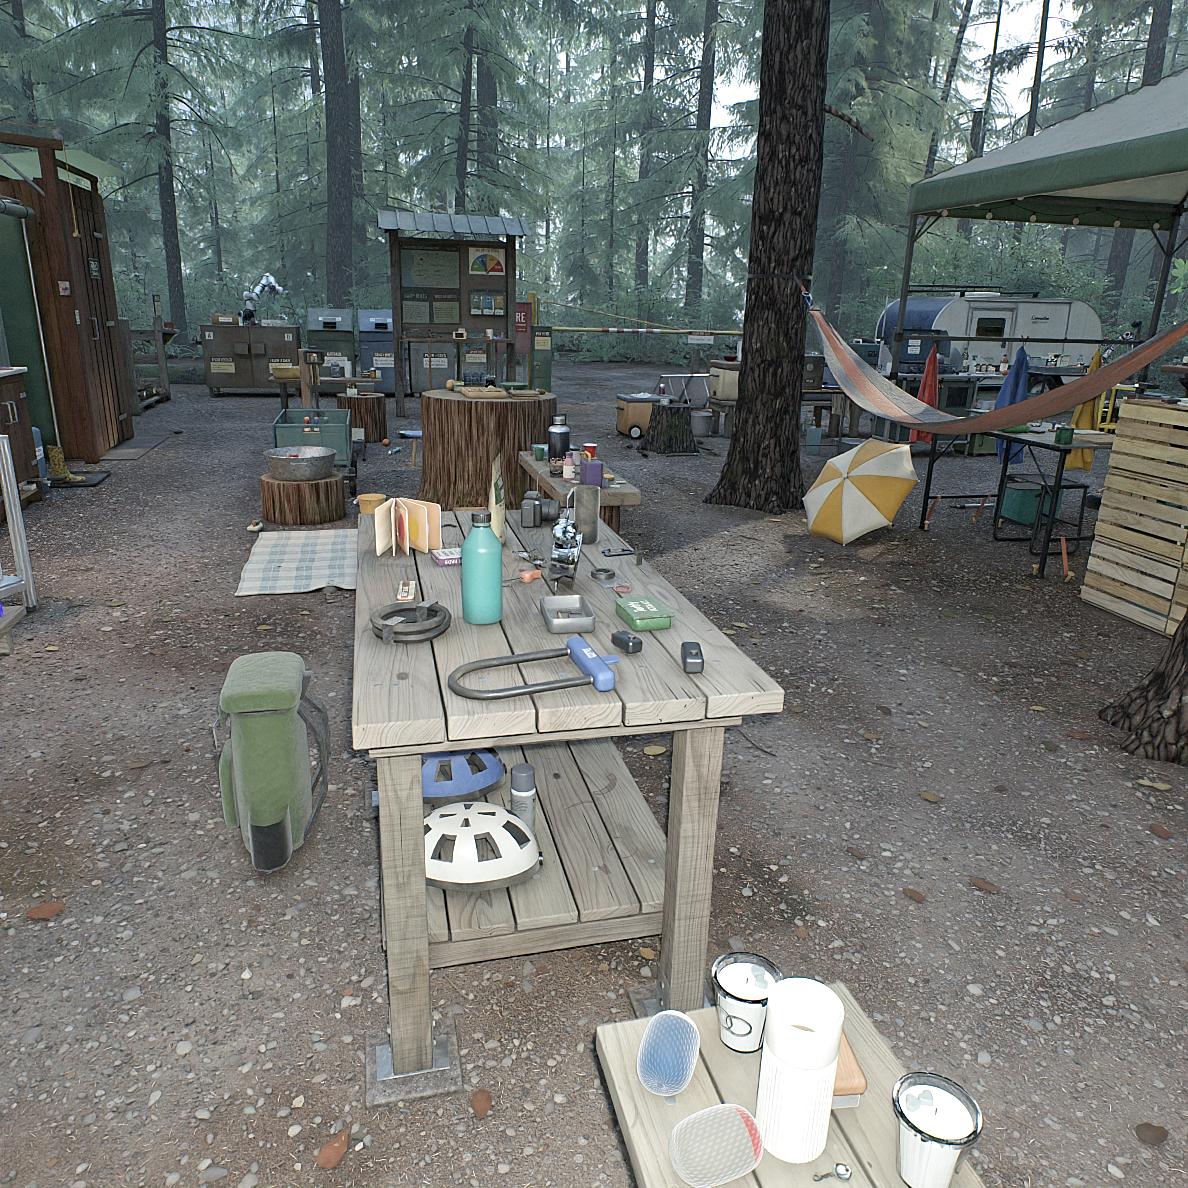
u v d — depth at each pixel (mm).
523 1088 1576
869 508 5225
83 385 6955
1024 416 3852
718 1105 967
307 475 5403
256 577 4365
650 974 1858
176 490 6295
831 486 5442
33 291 6694
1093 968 1908
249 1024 1698
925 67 25423
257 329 11898
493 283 10437
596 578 1864
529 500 2295
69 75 19117
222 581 4315
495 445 5689
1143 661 3653
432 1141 1473
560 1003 1774
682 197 29189
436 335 10330
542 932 1655
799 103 5501
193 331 25356
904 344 8729
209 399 11803
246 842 2192
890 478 5225
